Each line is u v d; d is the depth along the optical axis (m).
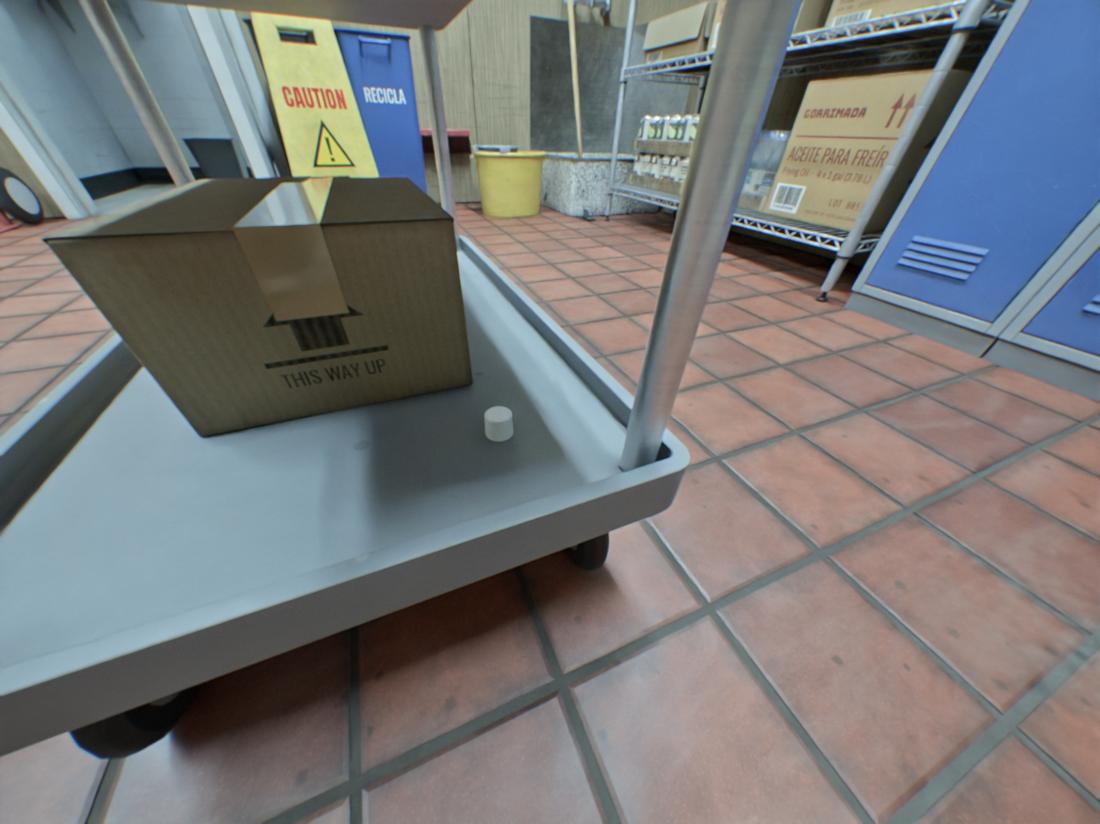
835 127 0.944
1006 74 0.646
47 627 0.178
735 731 0.277
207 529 0.222
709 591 0.361
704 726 0.279
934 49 0.994
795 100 1.342
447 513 0.235
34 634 0.175
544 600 0.351
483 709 0.284
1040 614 0.351
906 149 0.783
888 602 0.357
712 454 0.519
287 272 0.241
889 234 0.843
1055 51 0.597
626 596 0.356
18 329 0.772
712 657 0.316
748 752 0.268
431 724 0.276
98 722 0.214
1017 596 0.364
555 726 0.277
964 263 0.745
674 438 0.264
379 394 0.320
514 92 1.965
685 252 0.167
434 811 0.241
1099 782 0.259
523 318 0.478
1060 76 0.598
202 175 2.584
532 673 0.304
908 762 0.265
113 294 0.216
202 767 0.255
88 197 1.694
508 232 1.596
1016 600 0.361
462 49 1.788
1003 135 0.664
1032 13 0.608
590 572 0.374
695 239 0.162
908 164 0.865
